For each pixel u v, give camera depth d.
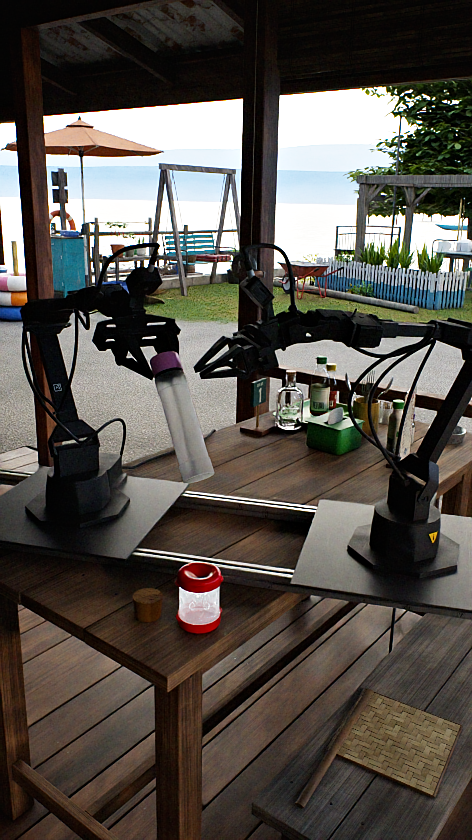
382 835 1.130
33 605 1.228
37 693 2.085
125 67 4.030
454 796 1.207
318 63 2.357
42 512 1.457
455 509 2.123
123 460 3.958
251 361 1.084
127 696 2.081
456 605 1.168
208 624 1.132
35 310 1.417
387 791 1.214
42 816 1.672
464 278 10.148
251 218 2.582
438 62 2.128
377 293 10.920
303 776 1.242
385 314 9.482
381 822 1.153
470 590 1.214
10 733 1.594
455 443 2.080
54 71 4.215
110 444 4.212
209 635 1.134
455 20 2.053
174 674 1.044
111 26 3.485
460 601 1.180
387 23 2.178
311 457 1.940
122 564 1.336
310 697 2.093
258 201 2.584
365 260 11.427
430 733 1.345
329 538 1.391
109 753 1.865
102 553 1.312
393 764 1.268
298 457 1.938
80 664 2.219
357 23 2.236
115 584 1.277
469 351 1.297
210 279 12.503
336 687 2.139
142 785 1.606
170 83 3.884
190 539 1.454
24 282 8.151
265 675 1.959
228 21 3.372
